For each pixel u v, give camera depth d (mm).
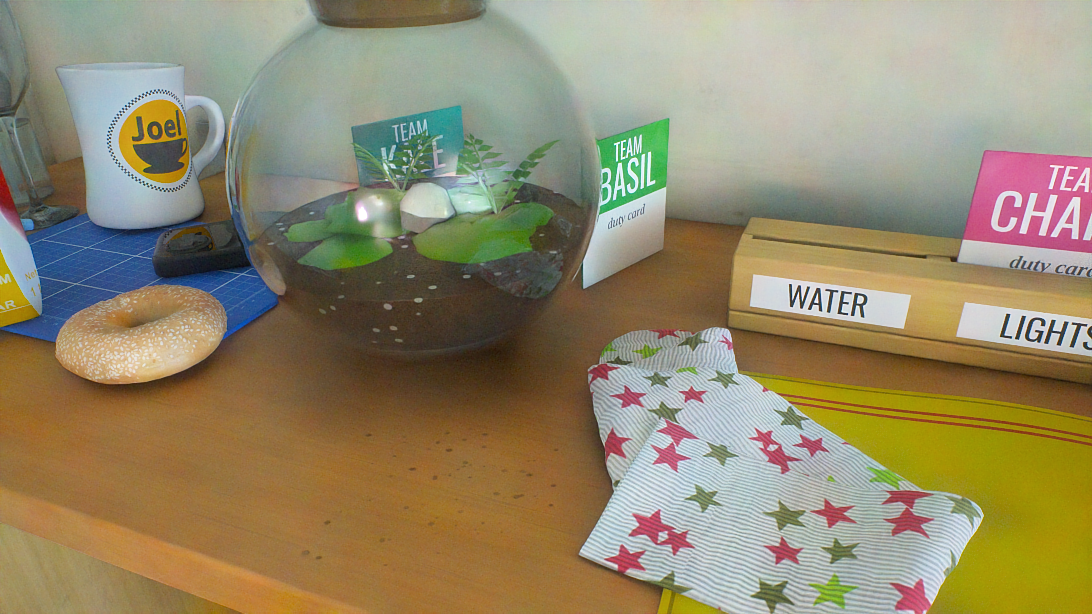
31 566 499
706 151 571
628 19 550
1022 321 377
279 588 282
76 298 497
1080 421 351
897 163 524
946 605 263
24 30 789
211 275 523
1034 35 462
